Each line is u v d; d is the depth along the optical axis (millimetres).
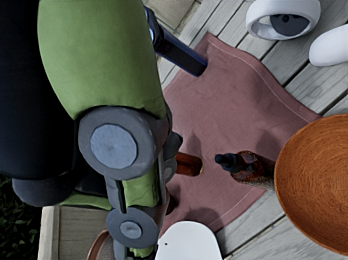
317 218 219
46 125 53
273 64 334
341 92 257
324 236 200
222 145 361
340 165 230
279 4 249
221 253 314
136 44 51
